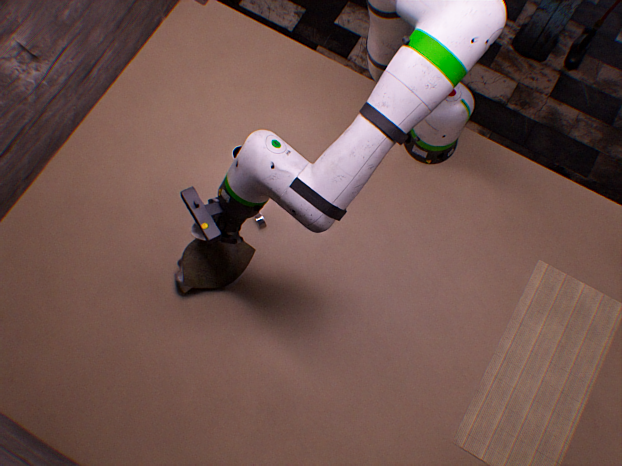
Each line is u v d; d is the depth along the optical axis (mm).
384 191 1467
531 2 2529
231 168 1032
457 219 1444
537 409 1296
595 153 2298
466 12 877
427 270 1402
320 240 1425
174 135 1515
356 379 1319
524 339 1346
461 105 1265
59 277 1392
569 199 1463
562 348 1340
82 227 1432
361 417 1293
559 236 1431
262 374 1321
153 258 1408
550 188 1472
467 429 1282
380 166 1490
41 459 1172
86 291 1381
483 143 1512
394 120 936
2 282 1387
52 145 1466
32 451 1184
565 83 2399
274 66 1584
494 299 1380
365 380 1318
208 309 1368
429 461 1264
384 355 1336
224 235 1203
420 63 900
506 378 1317
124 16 1464
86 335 1348
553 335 1349
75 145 1504
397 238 1427
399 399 1305
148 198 1458
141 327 1354
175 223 1437
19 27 1180
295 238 1426
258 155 966
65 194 1460
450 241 1426
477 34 887
